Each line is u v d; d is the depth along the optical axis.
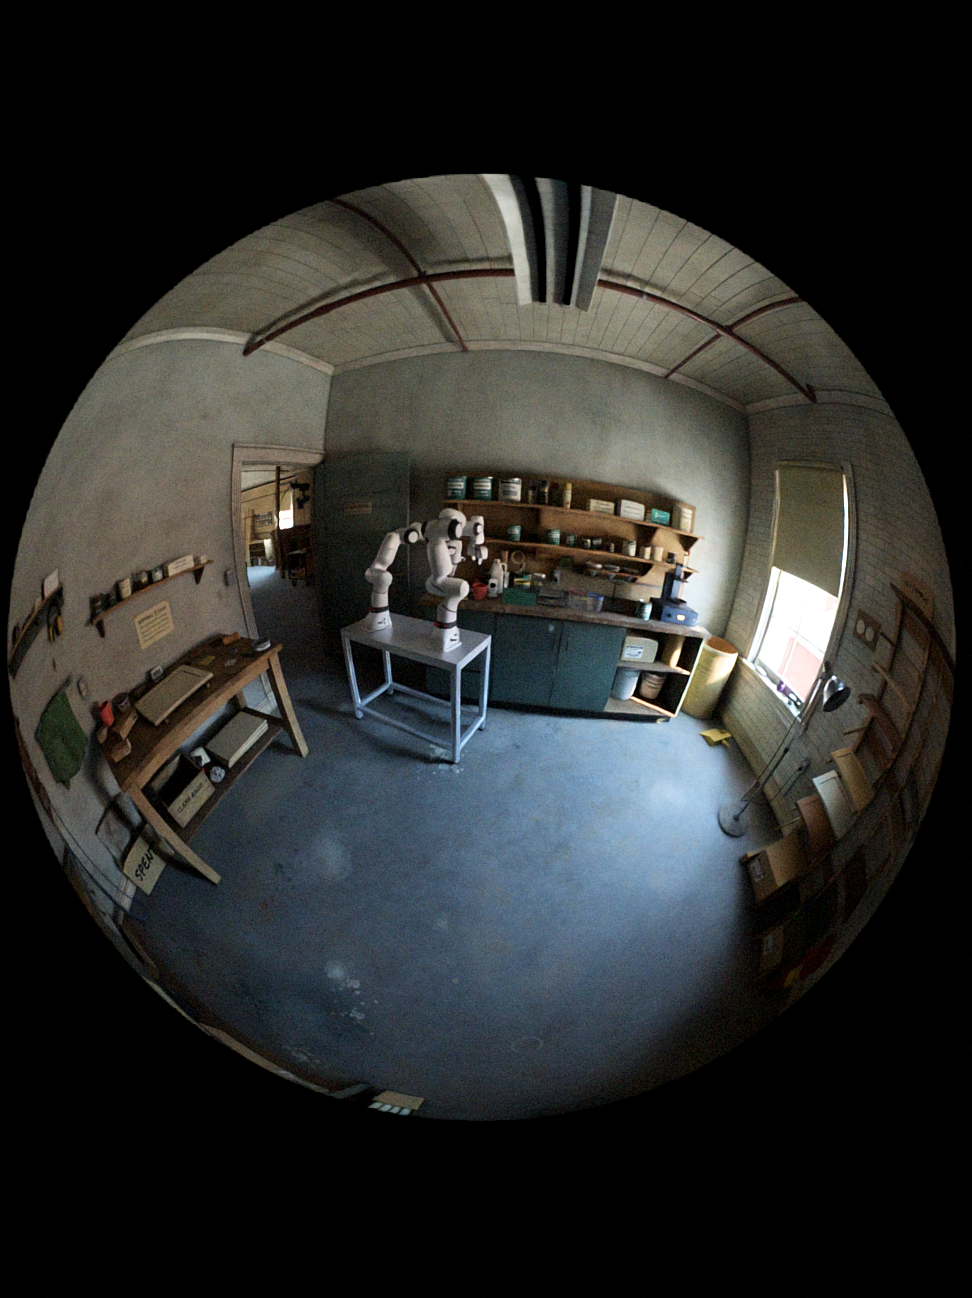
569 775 1.843
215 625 1.531
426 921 0.952
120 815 0.414
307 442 2.014
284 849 1.139
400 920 0.937
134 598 0.793
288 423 1.681
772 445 1.220
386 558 1.811
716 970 0.358
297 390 1.574
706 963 0.450
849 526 0.595
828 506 0.768
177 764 0.992
